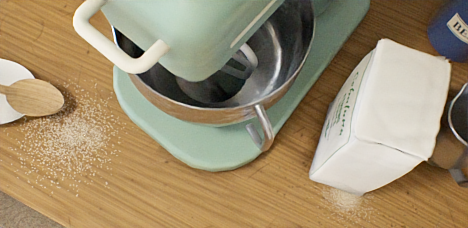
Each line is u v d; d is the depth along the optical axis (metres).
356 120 0.460
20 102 0.626
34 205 0.613
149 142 0.646
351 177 0.562
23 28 0.687
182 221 0.616
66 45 0.682
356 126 0.458
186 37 0.334
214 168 0.610
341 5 0.685
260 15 0.387
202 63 0.370
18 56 0.674
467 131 0.649
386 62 0.477
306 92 0.648
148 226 0.612
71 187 0.623
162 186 0.629
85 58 0.678
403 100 0.466
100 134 0.646
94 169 0.631
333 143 0.529
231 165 0.610
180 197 0.626
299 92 0.641
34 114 0.617
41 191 0.619
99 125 0.649
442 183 0.648
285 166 0.645
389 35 0.713
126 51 0.553
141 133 0.649
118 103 0.660
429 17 0.725
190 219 0.618
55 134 0.643
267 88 0.601
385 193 0.640
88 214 0.613
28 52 0.676
